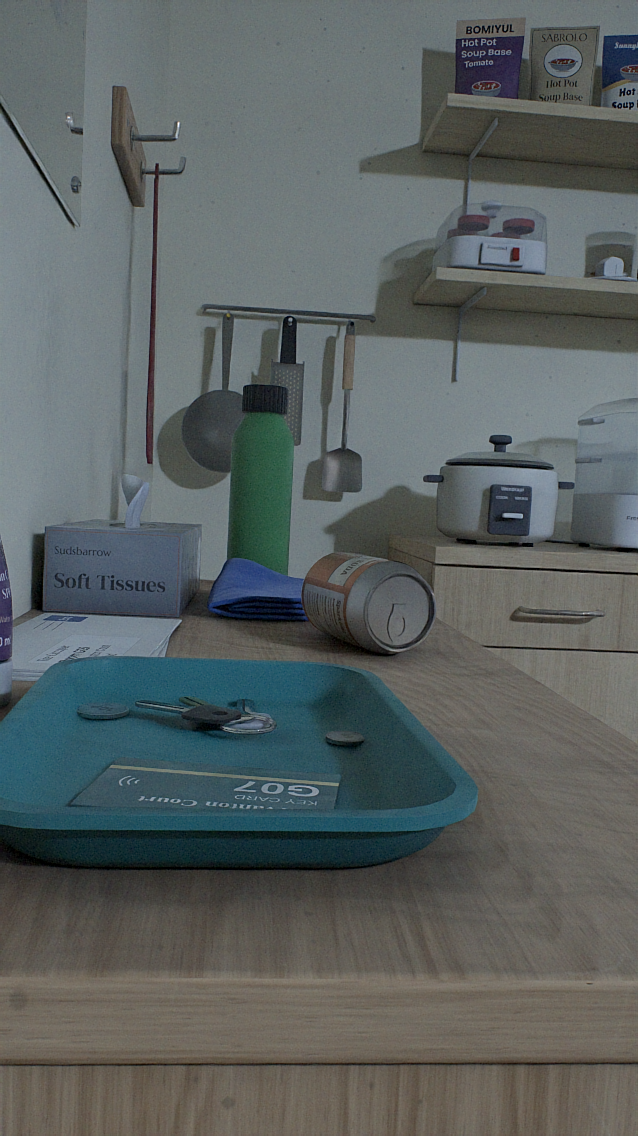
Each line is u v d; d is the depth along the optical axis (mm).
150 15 1423
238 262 1785
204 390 1802
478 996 207
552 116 1600
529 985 208
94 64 952
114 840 244
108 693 442
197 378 1798
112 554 752
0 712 420
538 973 210
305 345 1810
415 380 1834
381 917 234
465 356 1838
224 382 1737
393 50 1774
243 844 249
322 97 1771
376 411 1833
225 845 249
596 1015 210
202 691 453
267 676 460
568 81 1681
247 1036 203
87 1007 200
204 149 1761
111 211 1114
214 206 1772
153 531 760
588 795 343
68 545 750
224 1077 209
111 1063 202
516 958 216
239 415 1781
